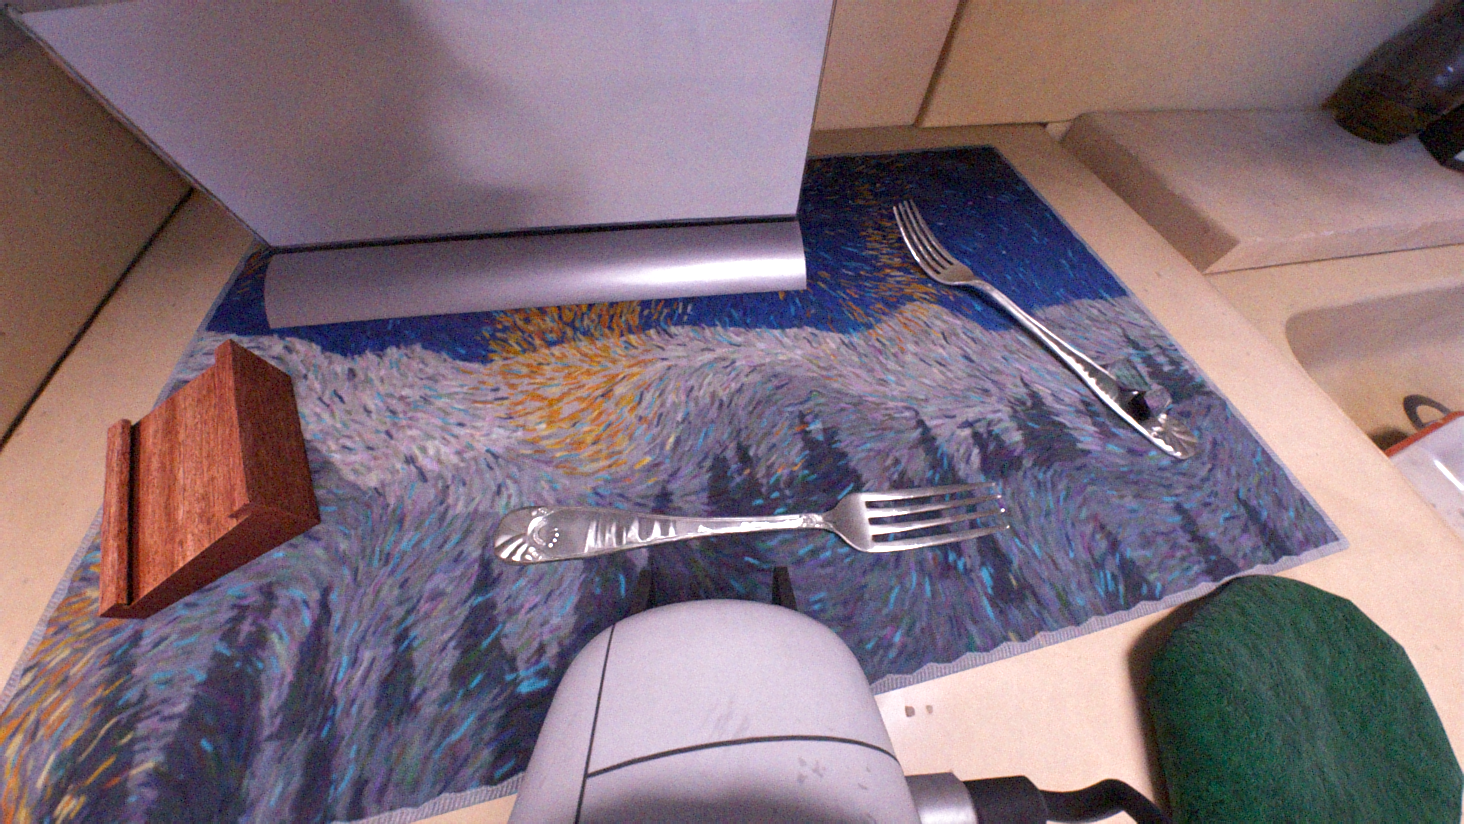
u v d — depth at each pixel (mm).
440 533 160
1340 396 394
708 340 215
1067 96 334
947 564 161
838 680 80
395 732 128
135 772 119
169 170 258
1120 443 191
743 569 158
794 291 235
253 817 116
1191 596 156
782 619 90
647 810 55
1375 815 111
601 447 182
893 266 249
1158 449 190
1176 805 118
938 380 206
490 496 169
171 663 134
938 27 281
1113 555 164
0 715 123
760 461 181
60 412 183
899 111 328
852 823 56
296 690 133
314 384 194
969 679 142
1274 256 284
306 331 211
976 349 218
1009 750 132
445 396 191
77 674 131
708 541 163
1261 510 175
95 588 145
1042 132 346
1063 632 149
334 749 125
